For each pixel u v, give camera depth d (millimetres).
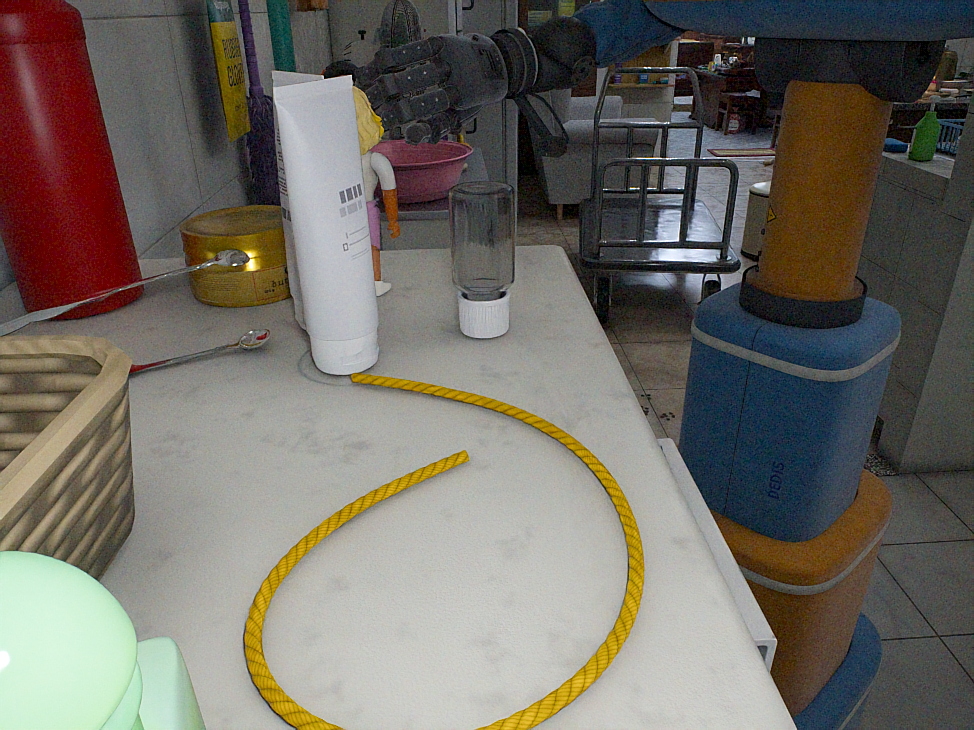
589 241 3220
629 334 3017
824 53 641
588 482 302
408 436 337
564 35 717
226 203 1158
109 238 471
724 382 788
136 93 834
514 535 273
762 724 199
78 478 220
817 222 704
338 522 276
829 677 937
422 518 283
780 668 834
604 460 316
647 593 245
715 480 841
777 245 740
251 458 323
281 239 482
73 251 456
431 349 422
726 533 819
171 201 929
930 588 1685
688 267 2945
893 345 760
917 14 511
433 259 571
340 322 373
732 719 200
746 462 800
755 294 764
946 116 3337
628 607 231
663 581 249
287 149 329
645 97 5921
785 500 784
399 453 325
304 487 303
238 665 221
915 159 2107
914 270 2060
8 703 80
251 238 468
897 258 2139
